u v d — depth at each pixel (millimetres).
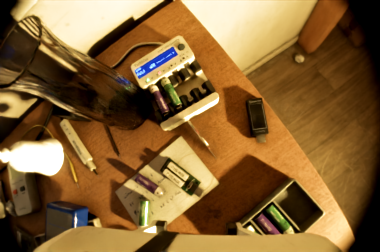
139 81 287
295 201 240
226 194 266
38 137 353
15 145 270
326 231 227
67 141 340
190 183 272
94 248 108
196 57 311
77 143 320
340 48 957
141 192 291
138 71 291
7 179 365
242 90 286
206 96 278
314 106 944
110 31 349
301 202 238
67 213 262
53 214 268
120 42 351
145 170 296
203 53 310
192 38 319
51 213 269
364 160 839
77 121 342
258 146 267
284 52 1026
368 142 848
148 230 159
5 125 381
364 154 844
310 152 913
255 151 267
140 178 281
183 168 283
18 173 330
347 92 914
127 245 115
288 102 978
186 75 283
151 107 314
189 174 278
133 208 290
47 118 354
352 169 849
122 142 314
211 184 271
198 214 269
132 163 304
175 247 114
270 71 1026
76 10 274
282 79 1005
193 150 286
